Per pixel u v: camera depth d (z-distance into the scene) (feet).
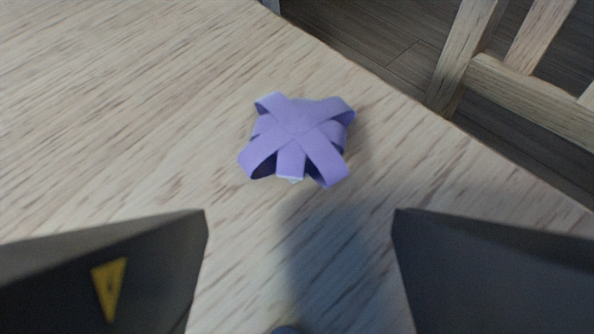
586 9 4.393
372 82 0.589
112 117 0.582
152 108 0.587
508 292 0.165
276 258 0.446
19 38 0.702
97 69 0.643
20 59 0.669
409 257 0.314
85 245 0.177
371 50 4.232
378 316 0.404
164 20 0.706
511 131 3.527
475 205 0.467
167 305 0.260
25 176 0.531
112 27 0.703
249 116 0.566
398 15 4.534
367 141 0.529
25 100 0.613
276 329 0.393
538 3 1.207
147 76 0.626
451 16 4.467
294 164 0.458
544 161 3.333
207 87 0.604
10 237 0.481
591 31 4.189
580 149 3.378
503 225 0.234
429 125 0.538
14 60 0.669
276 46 0.648
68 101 0.606
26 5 0.759
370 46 4.268
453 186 0.483
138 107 0.590
